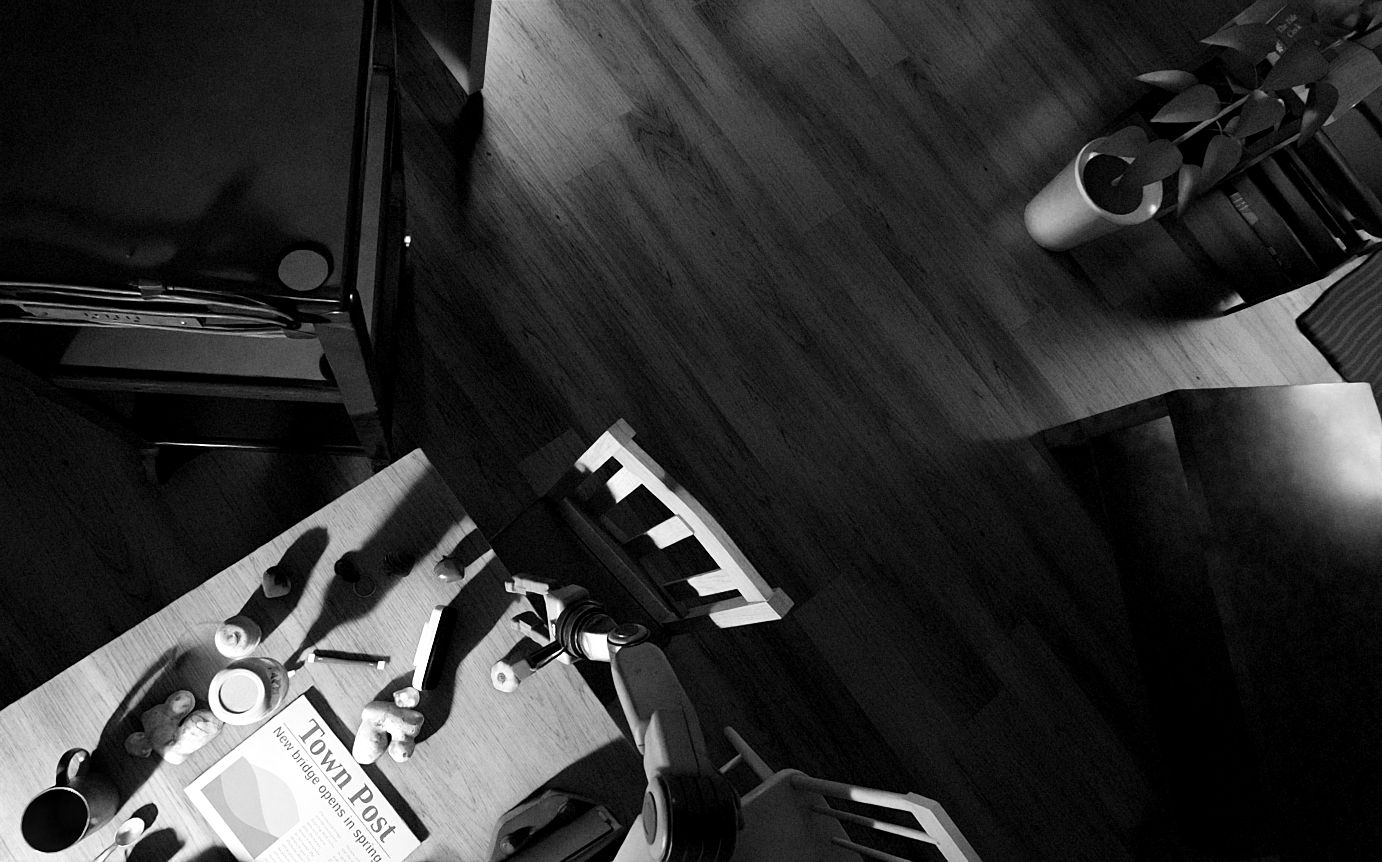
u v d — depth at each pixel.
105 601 1.801
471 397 2.053
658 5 2.423
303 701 1.131
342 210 0.989
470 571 1.220
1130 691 2.198
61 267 0.915
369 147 1.430
